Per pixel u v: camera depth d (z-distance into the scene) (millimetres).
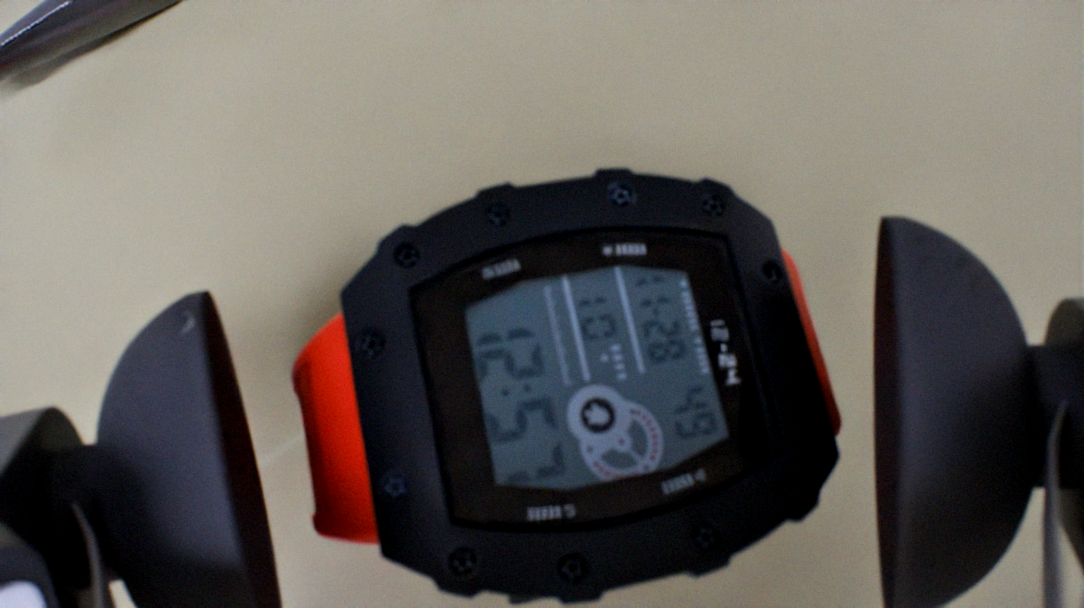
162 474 64
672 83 166
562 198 83
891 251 70
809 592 142
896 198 165
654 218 84
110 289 142
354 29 161
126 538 66
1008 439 64
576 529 79
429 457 75
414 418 76
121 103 151
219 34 157
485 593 136
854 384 153
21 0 154
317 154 153
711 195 86
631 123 162
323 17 160
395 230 81
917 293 66
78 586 75
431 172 154
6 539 51
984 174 169
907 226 73
